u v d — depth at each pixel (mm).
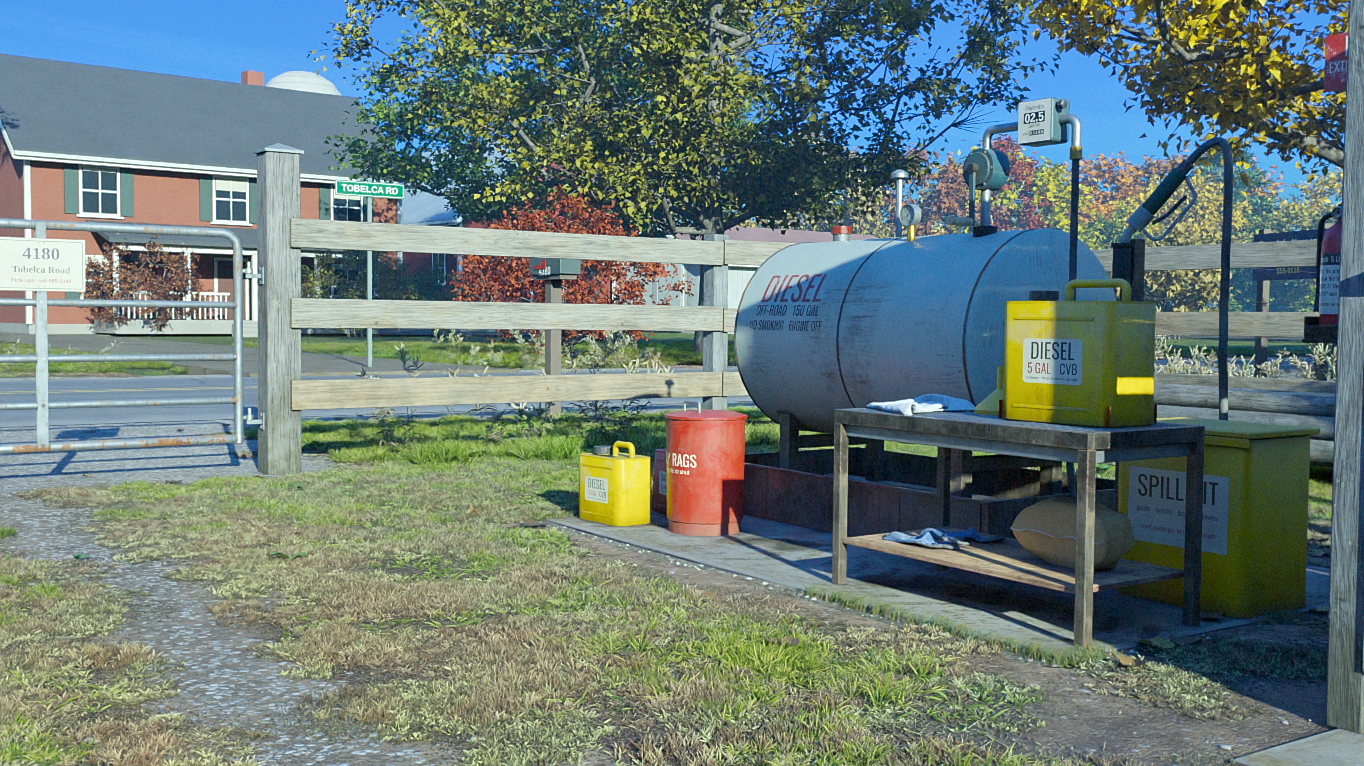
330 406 6356
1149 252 8121
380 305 6475
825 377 4806
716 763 2255
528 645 3056
